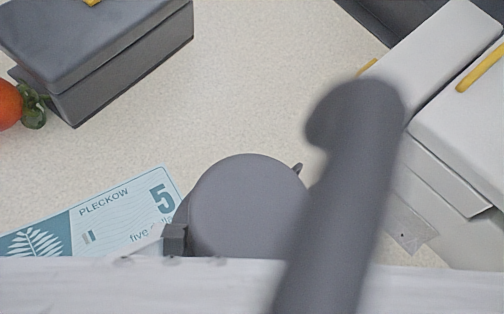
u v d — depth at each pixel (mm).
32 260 147
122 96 480
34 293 130
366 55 550
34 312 123
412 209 433
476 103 366
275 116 496
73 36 402
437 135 351
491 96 370
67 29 404
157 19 440
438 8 509
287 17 558
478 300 142
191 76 503
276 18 555
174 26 472
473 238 395
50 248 404
